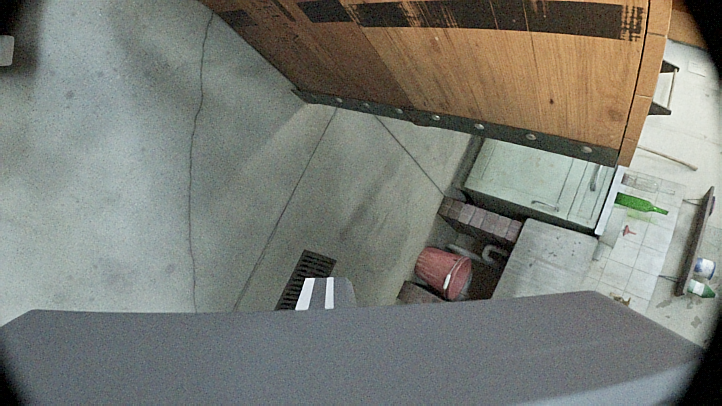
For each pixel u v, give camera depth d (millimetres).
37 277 658
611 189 1567
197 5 743
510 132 634
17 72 531
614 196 1550
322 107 1133
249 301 1158
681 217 1790
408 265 2034
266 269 1171
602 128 479
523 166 1880
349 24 554
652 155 1984
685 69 1987
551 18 347
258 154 1004
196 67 792
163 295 911
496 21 394
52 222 657
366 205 1501
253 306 1179
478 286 2321
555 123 535
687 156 1858
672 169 1893
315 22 597
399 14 471
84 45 606
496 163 1970
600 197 1609
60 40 571
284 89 1000
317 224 1295
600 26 320
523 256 1710
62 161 641
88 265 739
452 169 2071
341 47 642
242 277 1105
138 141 747
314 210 1258
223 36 815
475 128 692
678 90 1989
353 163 1341
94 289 763
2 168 558
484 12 390
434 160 1850
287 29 671
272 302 1245
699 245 1573
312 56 740
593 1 298
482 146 2043
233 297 1103
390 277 1899
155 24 692
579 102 454
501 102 559
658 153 1905
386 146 1472
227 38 824
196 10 746
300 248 1267
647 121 2059
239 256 1070
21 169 586
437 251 2080
